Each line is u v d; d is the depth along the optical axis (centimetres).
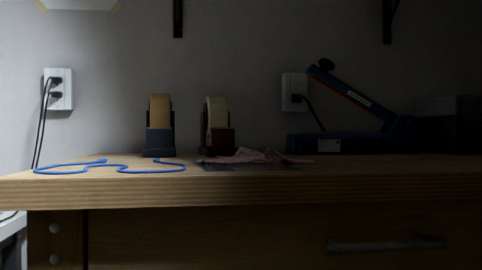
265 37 134.0
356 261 61.9
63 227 56.0
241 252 59.4
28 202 52.5
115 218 57.0
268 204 60.0
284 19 134.9
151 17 128.9
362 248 57.4
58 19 125.0
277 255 60.2
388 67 139.9
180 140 130.1
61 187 53.1
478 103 112.0
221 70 131.9
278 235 60.2
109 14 127.1
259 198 56.8
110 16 127.1
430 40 142.1
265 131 133.9
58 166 73.2
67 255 56.1
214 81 131.6
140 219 57.4
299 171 62.0
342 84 113.8
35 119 124.0
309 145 110.1
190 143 130.5
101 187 53.8
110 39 127.1
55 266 55.8
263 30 133.9
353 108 138.1
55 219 55.9
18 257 116.6
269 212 60.0
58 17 125.0
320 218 61.1
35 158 124.0
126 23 127.8
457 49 143.5
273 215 60.1
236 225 59.3
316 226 61.0
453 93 143.3
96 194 53.7
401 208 62.9
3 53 122.8
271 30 134.2
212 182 55.9
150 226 57.6
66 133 125.2
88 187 53.6
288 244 60.4
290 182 57.4
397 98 140.4
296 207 60.6
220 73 131.9
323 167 69.4
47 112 124.5
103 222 56.7
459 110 112.9
